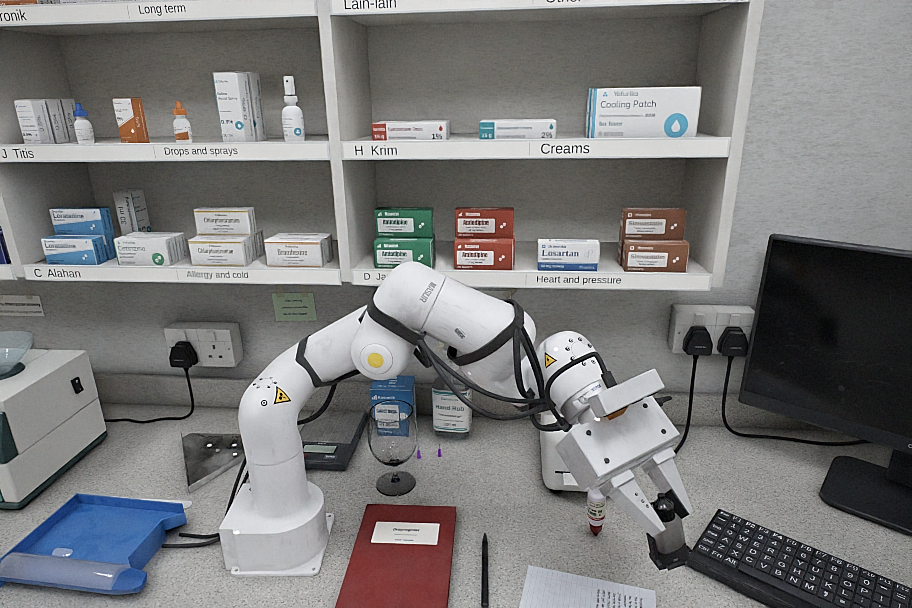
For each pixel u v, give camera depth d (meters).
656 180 1.061
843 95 0.990
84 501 0.978
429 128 0.879
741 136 0.823
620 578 0.837
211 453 1.146
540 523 0.946
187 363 1.217
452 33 1.013
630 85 1.012
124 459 1.134
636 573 0.845
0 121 0.966
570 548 0.894
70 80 1.109
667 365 1.189
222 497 1.022
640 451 0.675
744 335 1.073
